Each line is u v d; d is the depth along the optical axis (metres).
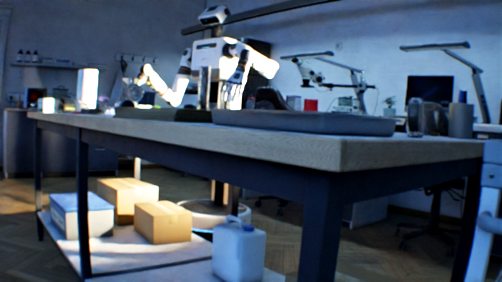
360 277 1.152
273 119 0.577
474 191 0.978
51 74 5.003
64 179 4.572
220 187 2.802
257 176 0.611
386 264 2.315
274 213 3.667
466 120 0.960
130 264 1.628
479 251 0.407
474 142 0.757
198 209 2.564
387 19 3.871
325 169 0.436
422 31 3.550
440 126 2.351
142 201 2.296
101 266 1.558
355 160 0.442
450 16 3.284
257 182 0.611
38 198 2.273
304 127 0.526
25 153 4.297
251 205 3.966
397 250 2.593
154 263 1.675
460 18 3.200
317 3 3.757
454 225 3.246
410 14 3.645
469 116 0.959
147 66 2.404
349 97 3.565
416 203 3.633
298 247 2.670
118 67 5.669
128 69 5.779
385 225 3.303
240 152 0.551
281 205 3.584
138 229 2.093
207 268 1.674
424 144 0.566
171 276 1.547
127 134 0.864
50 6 4.850
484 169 0.407
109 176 5.102
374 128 0.571
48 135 4.483
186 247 1.938
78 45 5.217
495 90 2.965
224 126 0.658
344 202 0.534
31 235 2.364
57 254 2.113
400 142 0.512
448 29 3.316
